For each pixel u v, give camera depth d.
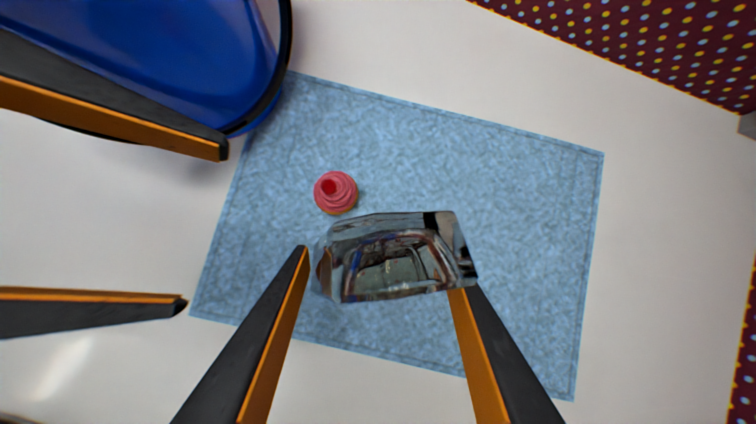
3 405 0.347
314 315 0.386
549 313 0.414
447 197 0.424
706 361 0.428
